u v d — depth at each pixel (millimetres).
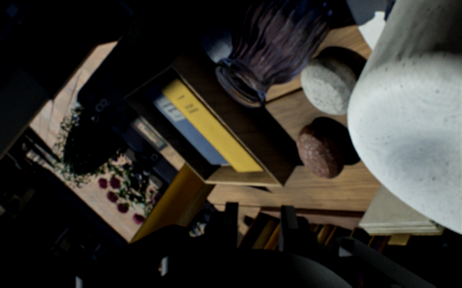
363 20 450
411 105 277
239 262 124
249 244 1083
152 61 895
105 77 1186
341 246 207
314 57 524
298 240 197
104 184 3238
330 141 625
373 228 574
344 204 794
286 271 119
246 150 792
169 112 985
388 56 285
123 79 1073
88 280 170
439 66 251
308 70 527
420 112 277
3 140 3358
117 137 3162
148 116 1037
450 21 260
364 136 329
